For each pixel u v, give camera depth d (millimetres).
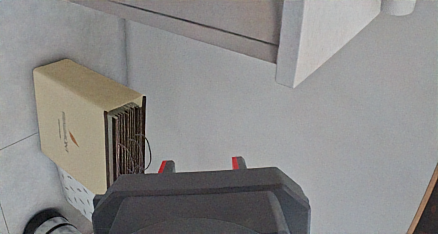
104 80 1145
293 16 312
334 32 377
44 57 1241
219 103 1231
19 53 1171
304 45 322
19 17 1141
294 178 1095
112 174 1066
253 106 1137
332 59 920
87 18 1327
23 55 1183
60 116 1158
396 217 879
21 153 1265
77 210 1529
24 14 1151
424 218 868
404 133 824
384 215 904
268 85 1079
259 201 181
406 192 847
